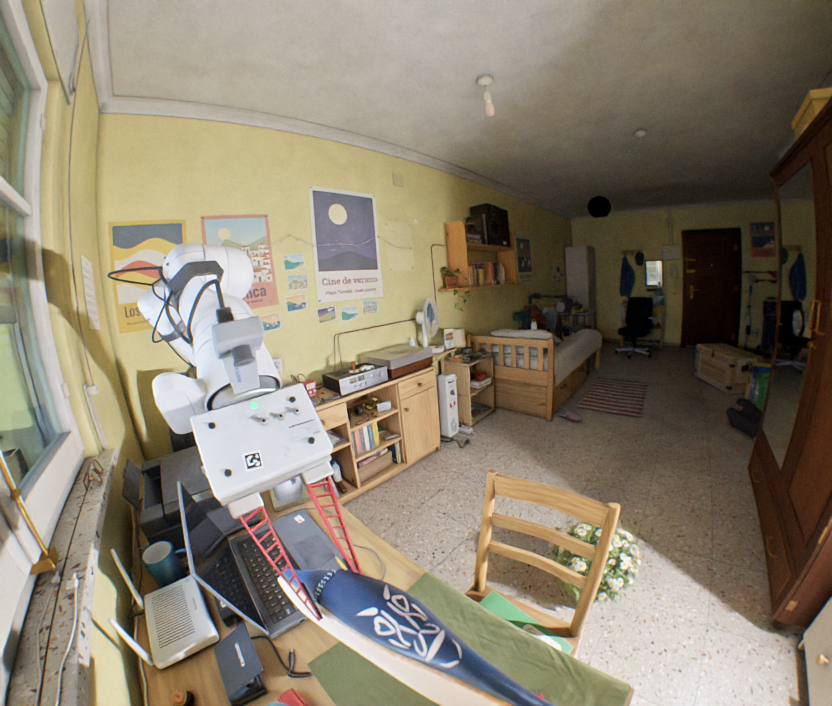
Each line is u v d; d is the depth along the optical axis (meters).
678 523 1.243
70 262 0.683
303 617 0.460
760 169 2.148
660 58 1.064
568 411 2.725
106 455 0.654
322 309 2.095
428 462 2.306
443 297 2.990
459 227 2.811
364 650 0.171
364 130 2.022
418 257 2.713
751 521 1.055
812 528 0.516
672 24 0.811
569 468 1.974
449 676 0.119
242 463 0.210
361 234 2.268
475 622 0.446
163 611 0.407
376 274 2.401
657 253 4.599
